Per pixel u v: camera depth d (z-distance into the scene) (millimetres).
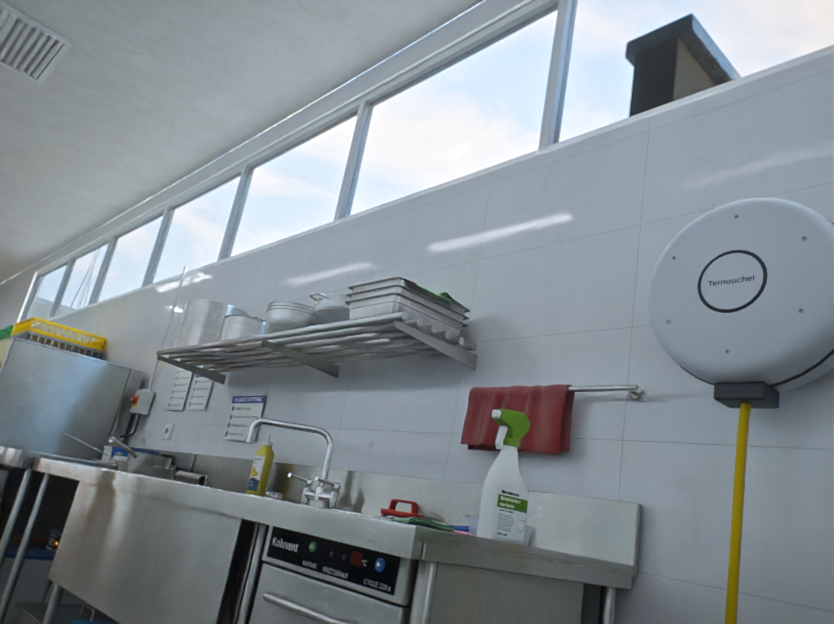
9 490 3585
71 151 4845
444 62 2941
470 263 2315
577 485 1730
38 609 2601
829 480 1334
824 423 1372
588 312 1883
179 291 4171
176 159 4666
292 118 3848
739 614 1371
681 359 1425
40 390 3729
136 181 5139
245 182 4170
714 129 1784
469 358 2099
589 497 1660
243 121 4030
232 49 3395
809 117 1608
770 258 1346
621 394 1723
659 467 1588
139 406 3898
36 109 4352
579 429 1780
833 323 1252
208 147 4418
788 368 1296
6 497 3573
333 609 1244
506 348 2064
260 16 3126
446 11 2887
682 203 1779
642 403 1673
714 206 1709
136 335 4560
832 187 1515
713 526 1460
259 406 3019
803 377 1334
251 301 3461
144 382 4169
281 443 2813
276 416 2913
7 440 3602
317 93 3622
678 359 1434
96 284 5796
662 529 1536
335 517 1252
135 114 4183
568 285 1967
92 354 4988
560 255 2028
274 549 1430
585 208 2018
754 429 1463
